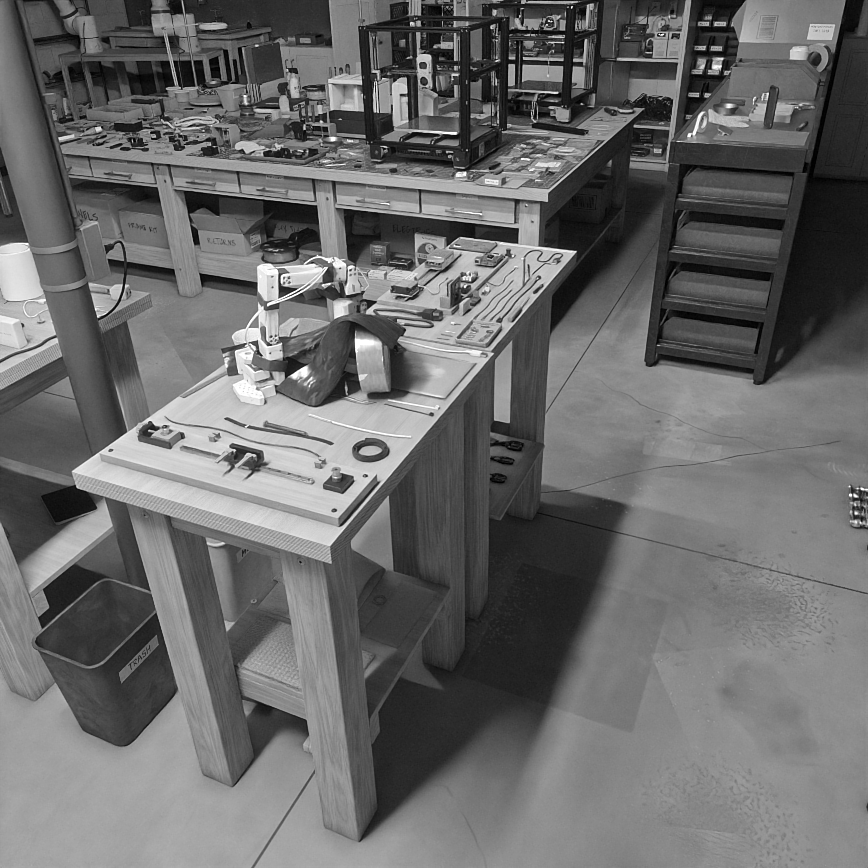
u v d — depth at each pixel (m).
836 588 2.367
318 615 1.403
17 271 2.043
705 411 3.236
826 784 1.834
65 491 2.348
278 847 1.741
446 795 1.835
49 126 1.586
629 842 1.730
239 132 4.347
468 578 2.223
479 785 1.854
